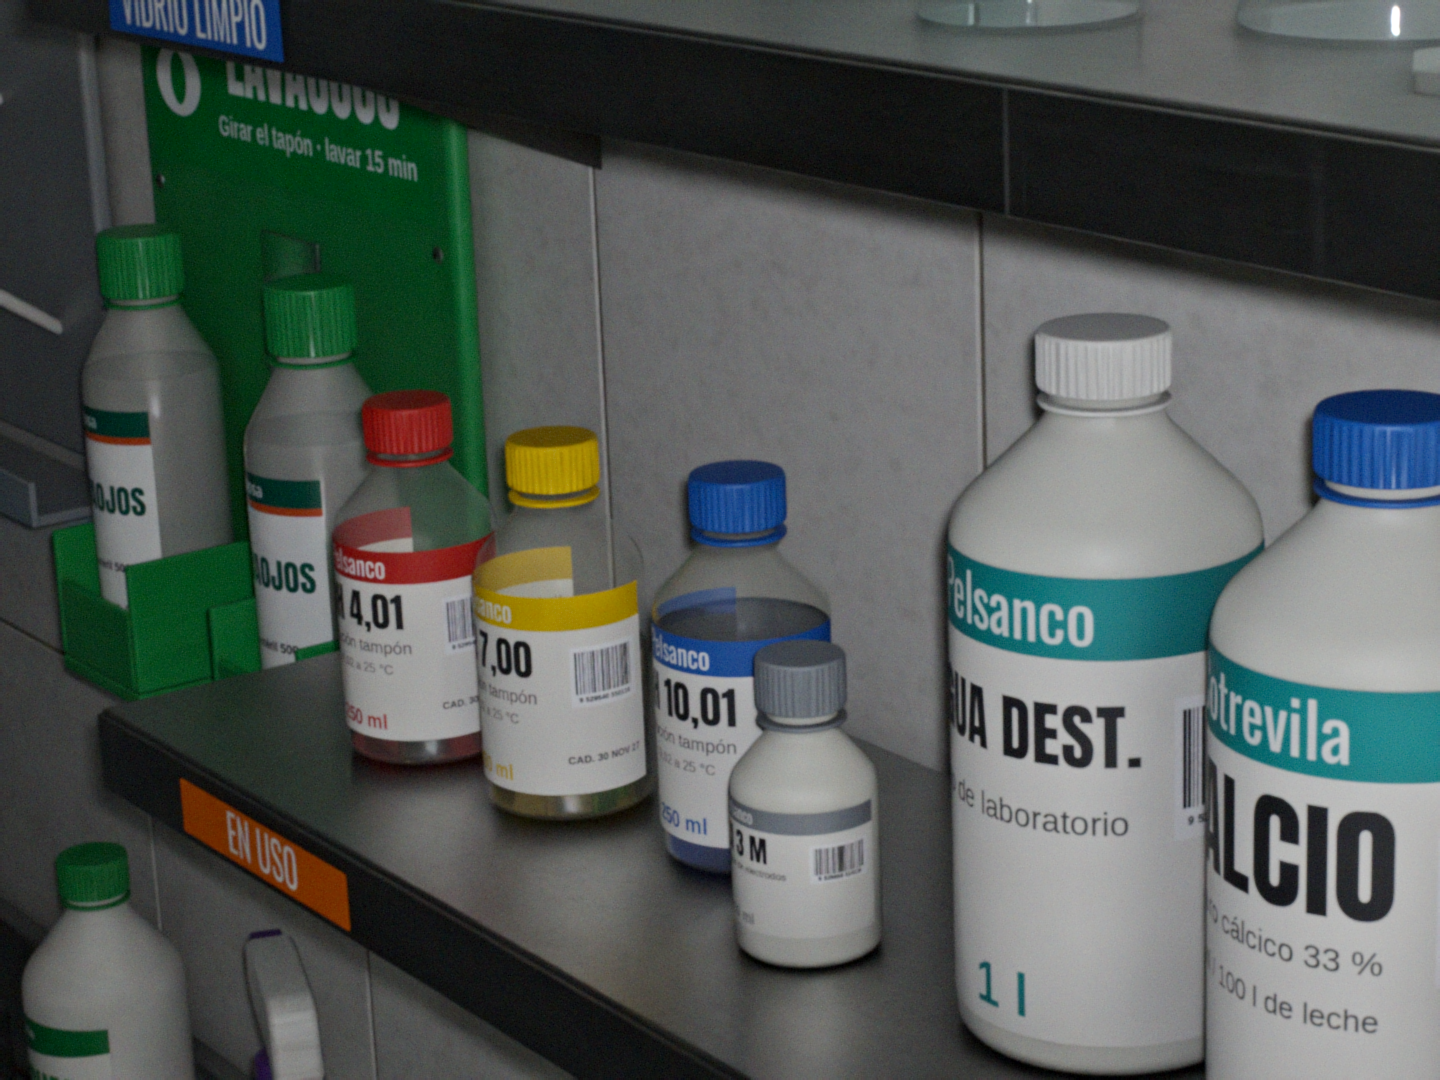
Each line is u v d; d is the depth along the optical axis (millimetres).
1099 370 914
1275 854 832
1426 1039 830
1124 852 926
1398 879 818
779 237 1226
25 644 1933
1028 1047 954
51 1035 1694
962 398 1155
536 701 1150
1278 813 828
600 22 913
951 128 792
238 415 1601
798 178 1209
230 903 1762
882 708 1232
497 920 1082
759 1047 980
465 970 1088
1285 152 701
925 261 1157
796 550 1258
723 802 1100
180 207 1608
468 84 974
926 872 1108
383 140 1427
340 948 1660
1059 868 932
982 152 784
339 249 1481
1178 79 759
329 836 1161
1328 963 830
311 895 1173
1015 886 942
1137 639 909
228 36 1094
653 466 1330
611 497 1363
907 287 1168
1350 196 688
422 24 989
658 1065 996
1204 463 929
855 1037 984
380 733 1223
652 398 1320
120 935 1699
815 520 1244
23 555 1907
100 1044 1689
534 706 1151
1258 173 709
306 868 1172
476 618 1162
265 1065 1525
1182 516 910
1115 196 749
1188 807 927
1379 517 822
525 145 1362
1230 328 1036
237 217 1559
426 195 1406
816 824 1017
